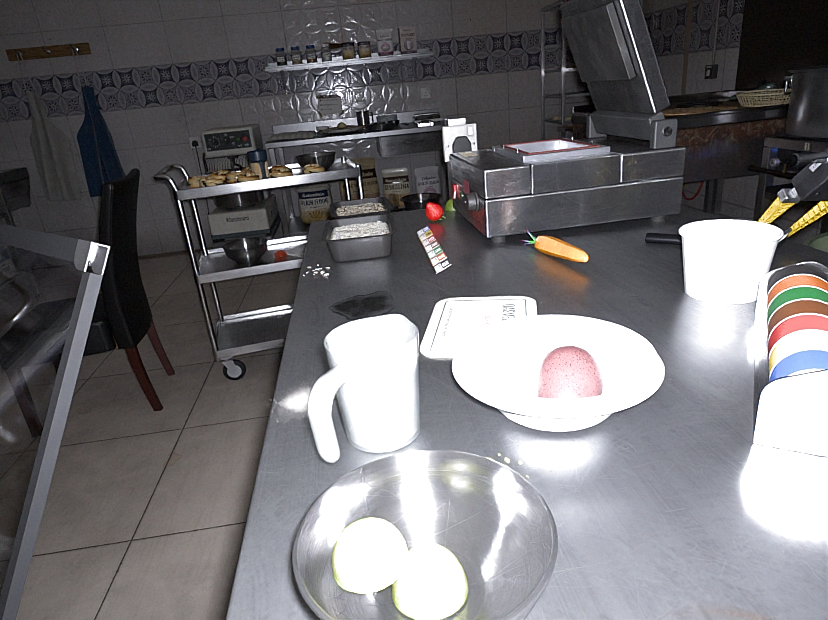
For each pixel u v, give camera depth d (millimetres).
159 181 4733
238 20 4379
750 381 528
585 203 1033
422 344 666
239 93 4566
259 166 2387
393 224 1071
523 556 338
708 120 2456
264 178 2414
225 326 2785
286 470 467
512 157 1094
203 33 4382
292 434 516
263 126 4678
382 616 327
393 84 4685
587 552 359
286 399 578
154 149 4639
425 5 4502
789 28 2892
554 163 998
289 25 4435
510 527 358
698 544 357
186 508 1775
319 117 4707
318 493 437
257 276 4054
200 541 1634
